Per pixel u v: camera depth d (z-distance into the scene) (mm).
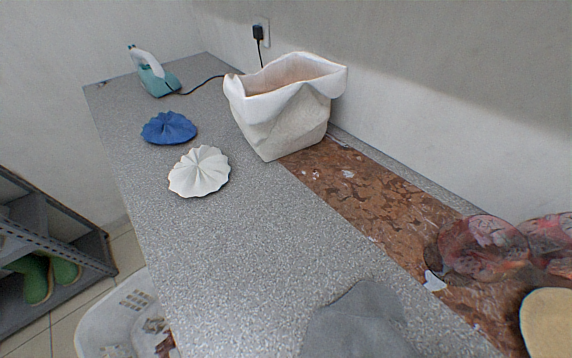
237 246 410
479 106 363
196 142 627
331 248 400
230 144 615
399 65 429
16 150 913
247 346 309
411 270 367
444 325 316
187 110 748
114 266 1294
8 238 868
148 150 611
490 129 367
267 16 652
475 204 451
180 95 824
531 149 340
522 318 289
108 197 1301
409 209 448
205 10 933
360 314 300
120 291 969
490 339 302
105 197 1289
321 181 508
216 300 350
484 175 410
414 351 268
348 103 579
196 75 941
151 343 1034
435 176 490
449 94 388
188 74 952
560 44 269
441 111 412
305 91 435
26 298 1054
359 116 572
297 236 418
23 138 905
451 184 470
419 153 492
